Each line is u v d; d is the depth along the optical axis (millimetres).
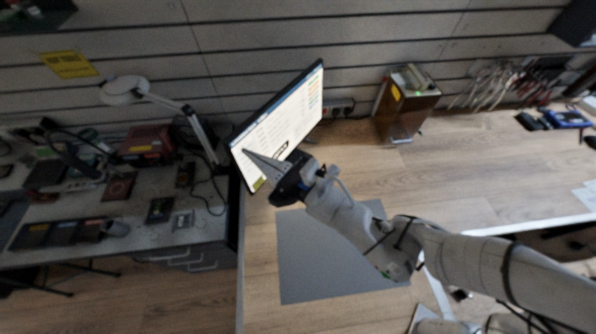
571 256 1537
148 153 842
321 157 1018
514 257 215
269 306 683
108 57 755
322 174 346
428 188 928
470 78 1053
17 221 789
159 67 809
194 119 636
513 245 224
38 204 828
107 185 868
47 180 860
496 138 1094
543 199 902
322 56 858
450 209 874
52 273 1452
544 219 852
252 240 799
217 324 1304
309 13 723
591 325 168
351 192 915
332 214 372
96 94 866
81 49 722
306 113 862
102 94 696
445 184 940
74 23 658
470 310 1352
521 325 343
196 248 869
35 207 824
